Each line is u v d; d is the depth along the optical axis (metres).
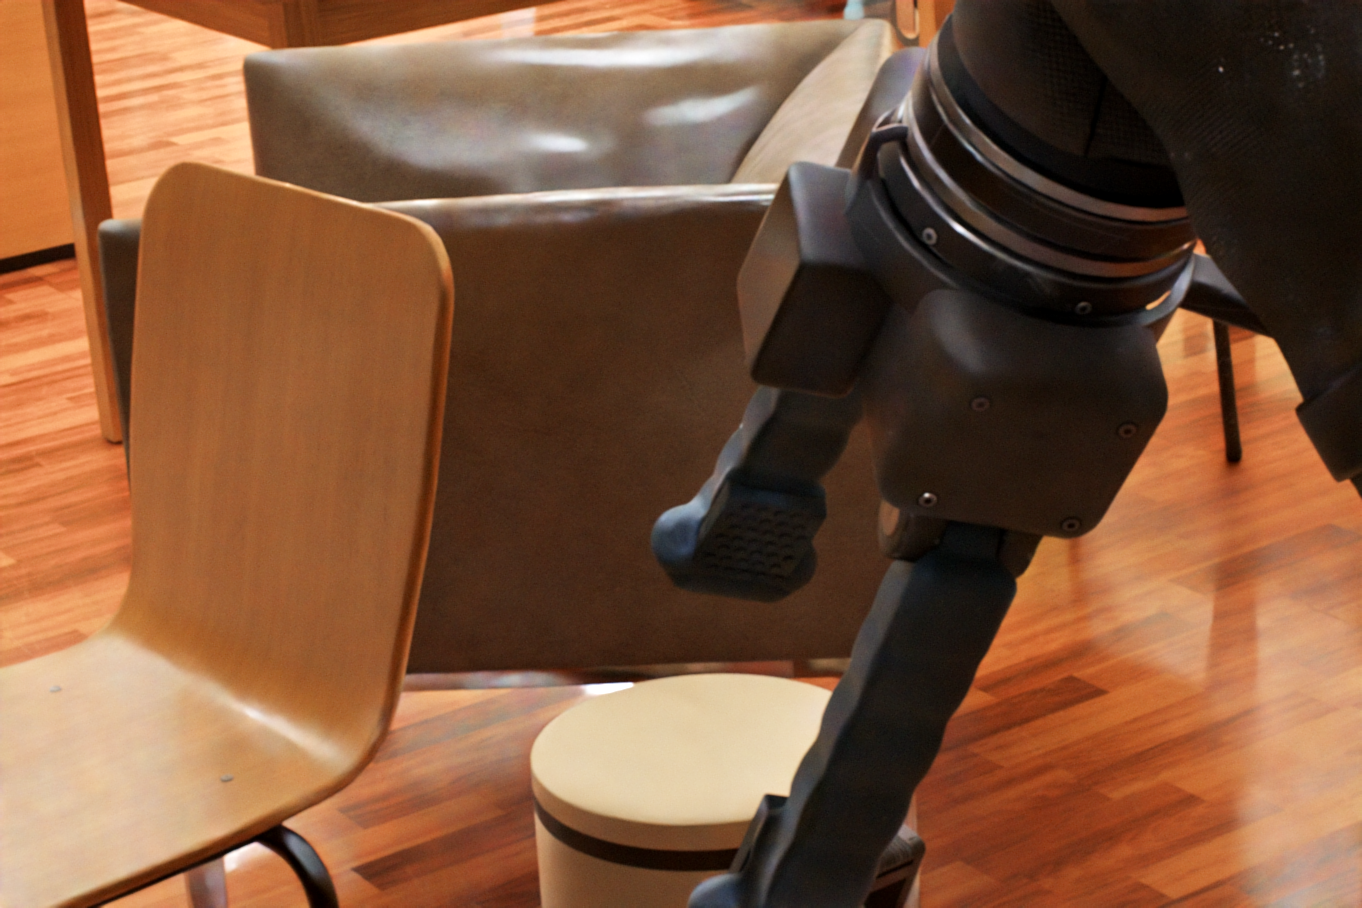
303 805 2.213
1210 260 0.624
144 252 2.473
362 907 3.011
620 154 3.172
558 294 2.655
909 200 0.594
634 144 3.172
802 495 0.740
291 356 2.330
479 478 2.717
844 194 0.616
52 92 5.171
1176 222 0.582
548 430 2.697
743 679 2.398
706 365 2.666
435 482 2.220
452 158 3.209
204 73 6.579
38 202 5.206
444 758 3.315
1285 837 3.016
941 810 3.121
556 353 2.673
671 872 2.200
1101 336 0.592
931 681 0.627
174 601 2.468
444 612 2.766
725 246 2.632
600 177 3.173
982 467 0.594
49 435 4.411
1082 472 0.597
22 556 3.967
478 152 3.202
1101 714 3.306
